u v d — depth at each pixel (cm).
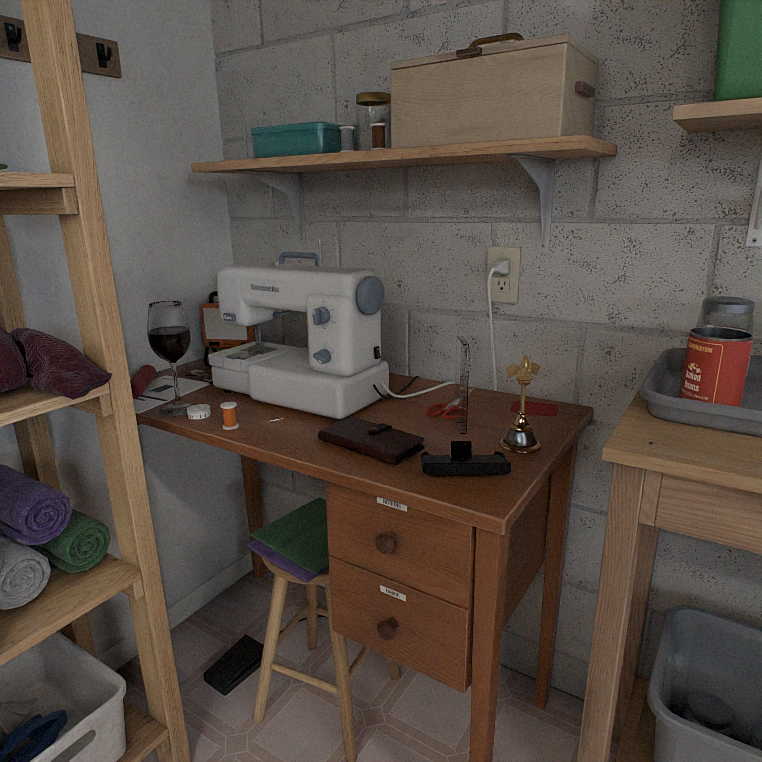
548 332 116.7
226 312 121.3
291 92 134.8
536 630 137.8
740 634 102.5
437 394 122.8
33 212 87.8
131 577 101.9
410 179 124.1
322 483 164.9
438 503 79.7
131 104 128.2
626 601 76.9
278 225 147.9
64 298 122.2
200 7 139.2
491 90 89.0
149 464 147.1
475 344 126.4
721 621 103.9
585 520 123.1
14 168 110.2
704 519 68.4
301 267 113.3
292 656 150.7
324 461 92.4
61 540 99.4
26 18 79.1
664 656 95.6
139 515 101.2
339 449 96.7
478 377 128.2
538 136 87.0
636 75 96.3
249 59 138.9
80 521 102.0
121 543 104.9
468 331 126.5
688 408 73.5
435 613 90.2
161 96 134.1
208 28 142.1
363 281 103.6
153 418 112.8
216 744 126.6
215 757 123.6
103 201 126.2
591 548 124.1
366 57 122.2
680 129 95.0
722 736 81.3
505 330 121.7
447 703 135.8
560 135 85.5
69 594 97.1
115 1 121.6
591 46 98.8
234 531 177.7
